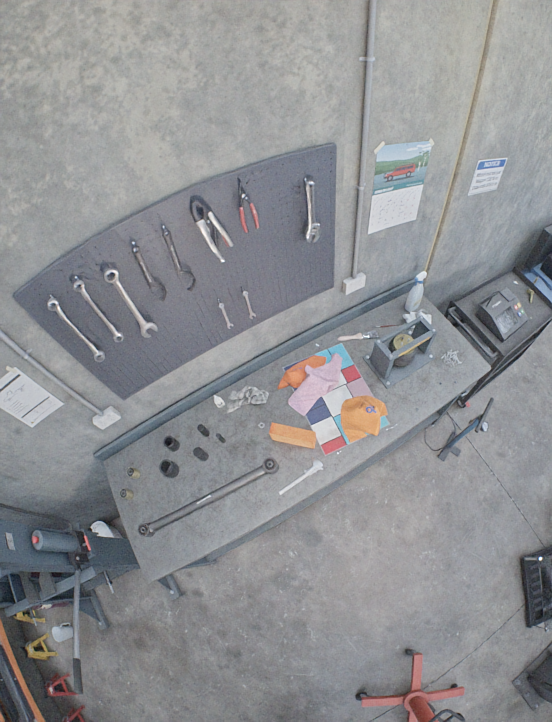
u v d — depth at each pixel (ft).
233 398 4.986
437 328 5.742
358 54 1.951
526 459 7.466
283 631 5.709
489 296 6.300
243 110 2.032
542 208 6.661
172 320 3.460
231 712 4.594
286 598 6.084
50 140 1.264
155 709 4.363
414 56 2.130
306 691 4.985
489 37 2.047
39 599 3.171
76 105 1.197
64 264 2.075
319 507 7.074
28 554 2.511
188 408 4.970
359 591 6.163
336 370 5.249
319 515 6.988
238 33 1.391
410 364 5.336
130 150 1.776
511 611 5.663
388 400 5.078
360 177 3.305
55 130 1.233
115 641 5.165
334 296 5.100
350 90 2.293
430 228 4.969
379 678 5.128
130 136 1.681
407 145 3.229
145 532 3.897
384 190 3.725
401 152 3.290
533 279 7.687
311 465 4.607
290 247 3.660
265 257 3.569
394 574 6.325
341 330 5.703
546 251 7.368
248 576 6.297
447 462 7.520
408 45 1.988
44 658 4.319
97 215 2.023
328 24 1.580
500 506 6.938
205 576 6.241
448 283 7.127
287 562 6.477
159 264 2.784
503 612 5.677
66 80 0.990
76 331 2.539
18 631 4.473
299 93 2.121
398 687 4.986
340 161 3.030
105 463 4.524
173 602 5.873
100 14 0.725
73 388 3.214
